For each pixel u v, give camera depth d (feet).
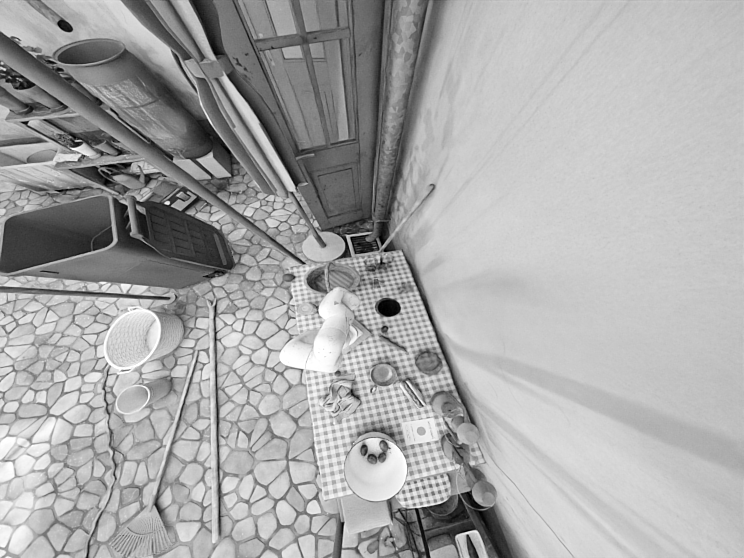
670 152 0.632
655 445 0.879
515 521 2.475
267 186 2.884
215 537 3.886
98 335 5.391
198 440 4.551
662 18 0.582
